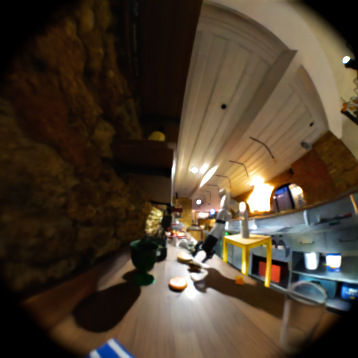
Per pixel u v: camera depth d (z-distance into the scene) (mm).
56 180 73
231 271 239
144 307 69
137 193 578
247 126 1030
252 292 90
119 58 100
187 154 2142
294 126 835
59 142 69
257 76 495
